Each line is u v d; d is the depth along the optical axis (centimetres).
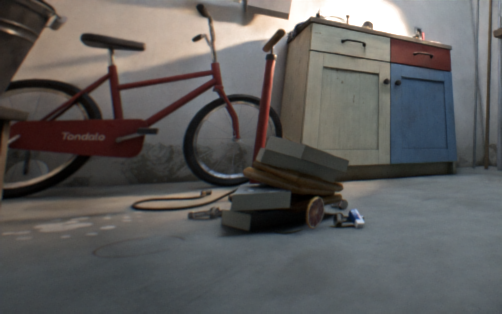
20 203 93.1
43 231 62.8
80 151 109.3
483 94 273.5
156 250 51.8
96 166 135.9
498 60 243.1
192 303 34.3
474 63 284.0
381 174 165.2
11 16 70.6
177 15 168.7
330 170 76.0
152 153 147.2
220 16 180.2
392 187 130.1
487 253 49.8
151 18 162.0
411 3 263.0
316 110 150.2
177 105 131.7
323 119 151.6
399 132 171.3
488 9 286.3
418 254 49.7
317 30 162.2
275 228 66.0
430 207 87.6
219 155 161.2
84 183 132.4
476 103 248.6
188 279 40.5
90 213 80.1
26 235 59.8
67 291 36.8
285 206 64.5
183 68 163.4
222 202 96.6
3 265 44.6
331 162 75.0
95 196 107.2
